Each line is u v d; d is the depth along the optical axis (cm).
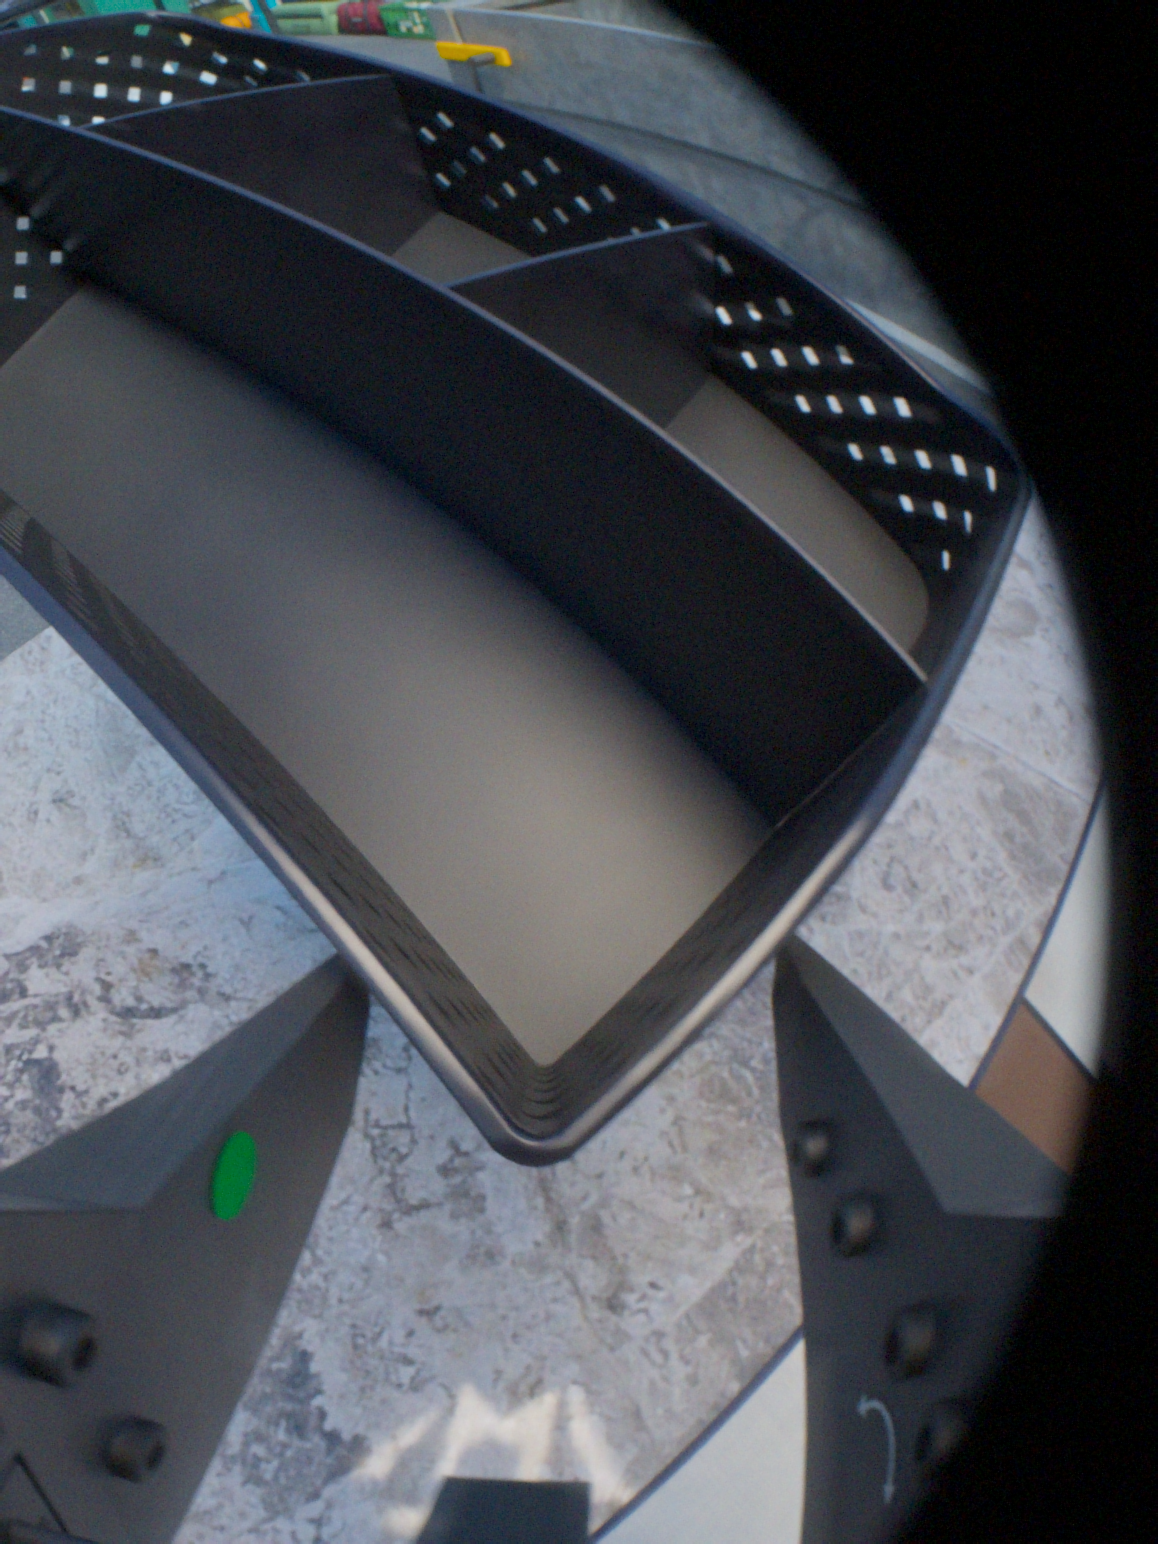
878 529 16.0
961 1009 23.0
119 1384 7.8
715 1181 26.3
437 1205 31.1
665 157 64.2
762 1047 27.5
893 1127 5.4
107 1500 7.8
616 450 12.1
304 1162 10.4
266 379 26.0
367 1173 33.0
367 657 23.8
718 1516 19.9
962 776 26.4
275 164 20.3
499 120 17.2
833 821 8.4
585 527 15.7
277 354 22.9
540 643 21.3
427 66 305.6
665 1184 27.3
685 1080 28.6
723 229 13.7
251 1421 30.0
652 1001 11.9
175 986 40.8
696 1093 28.2
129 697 11.8
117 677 11.9
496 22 67.0
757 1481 19.8
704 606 13.5
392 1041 35.2
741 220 61.4
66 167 20.4
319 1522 26.9
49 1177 8.5
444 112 18.7
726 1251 24.9
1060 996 19.9
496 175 19.6
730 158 55.5
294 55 20.9
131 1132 9.0
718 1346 23.3
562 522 16.6
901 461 13.4
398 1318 29.7
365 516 24.3
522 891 20.9
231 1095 9.2
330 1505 27.0
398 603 23.5
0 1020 43.8
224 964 40.3
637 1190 27.7
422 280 12.8
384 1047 35.2
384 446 22.6
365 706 23.7
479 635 22.2
